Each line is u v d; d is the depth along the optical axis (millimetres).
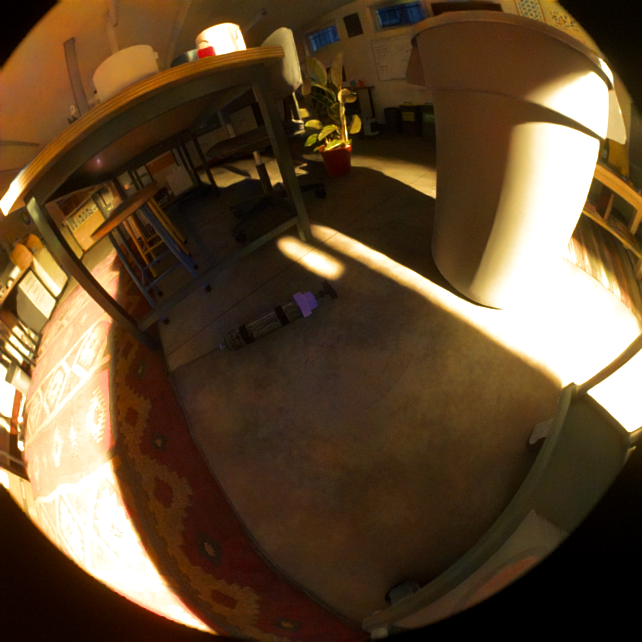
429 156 1466
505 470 176
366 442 348
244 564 135
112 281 1213
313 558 155
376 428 365
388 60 1769
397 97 2152
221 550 161
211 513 244
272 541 196
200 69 315
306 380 487
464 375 381
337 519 229
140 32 679
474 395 338
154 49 1179
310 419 414
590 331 235
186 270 992
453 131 312
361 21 1458
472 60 150
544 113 115
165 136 1111
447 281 585
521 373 313
